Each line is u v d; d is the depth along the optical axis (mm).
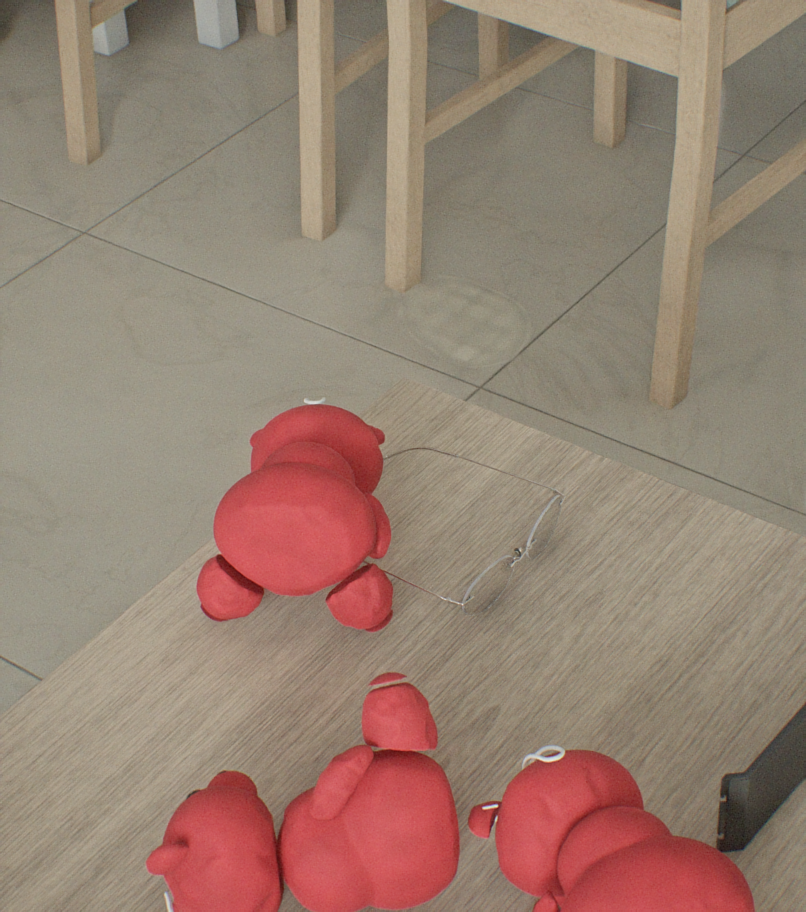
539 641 1214
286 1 2975
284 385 2203
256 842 993
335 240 2437
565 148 2591
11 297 2368
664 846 952
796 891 1055
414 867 998
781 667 1187
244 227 2471
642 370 2196
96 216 2507
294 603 1251
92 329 2307
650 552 1274
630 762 1132
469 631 1224
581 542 1285
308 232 2441
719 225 2077
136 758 1152
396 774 1001
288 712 1175
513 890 1063
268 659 1212
